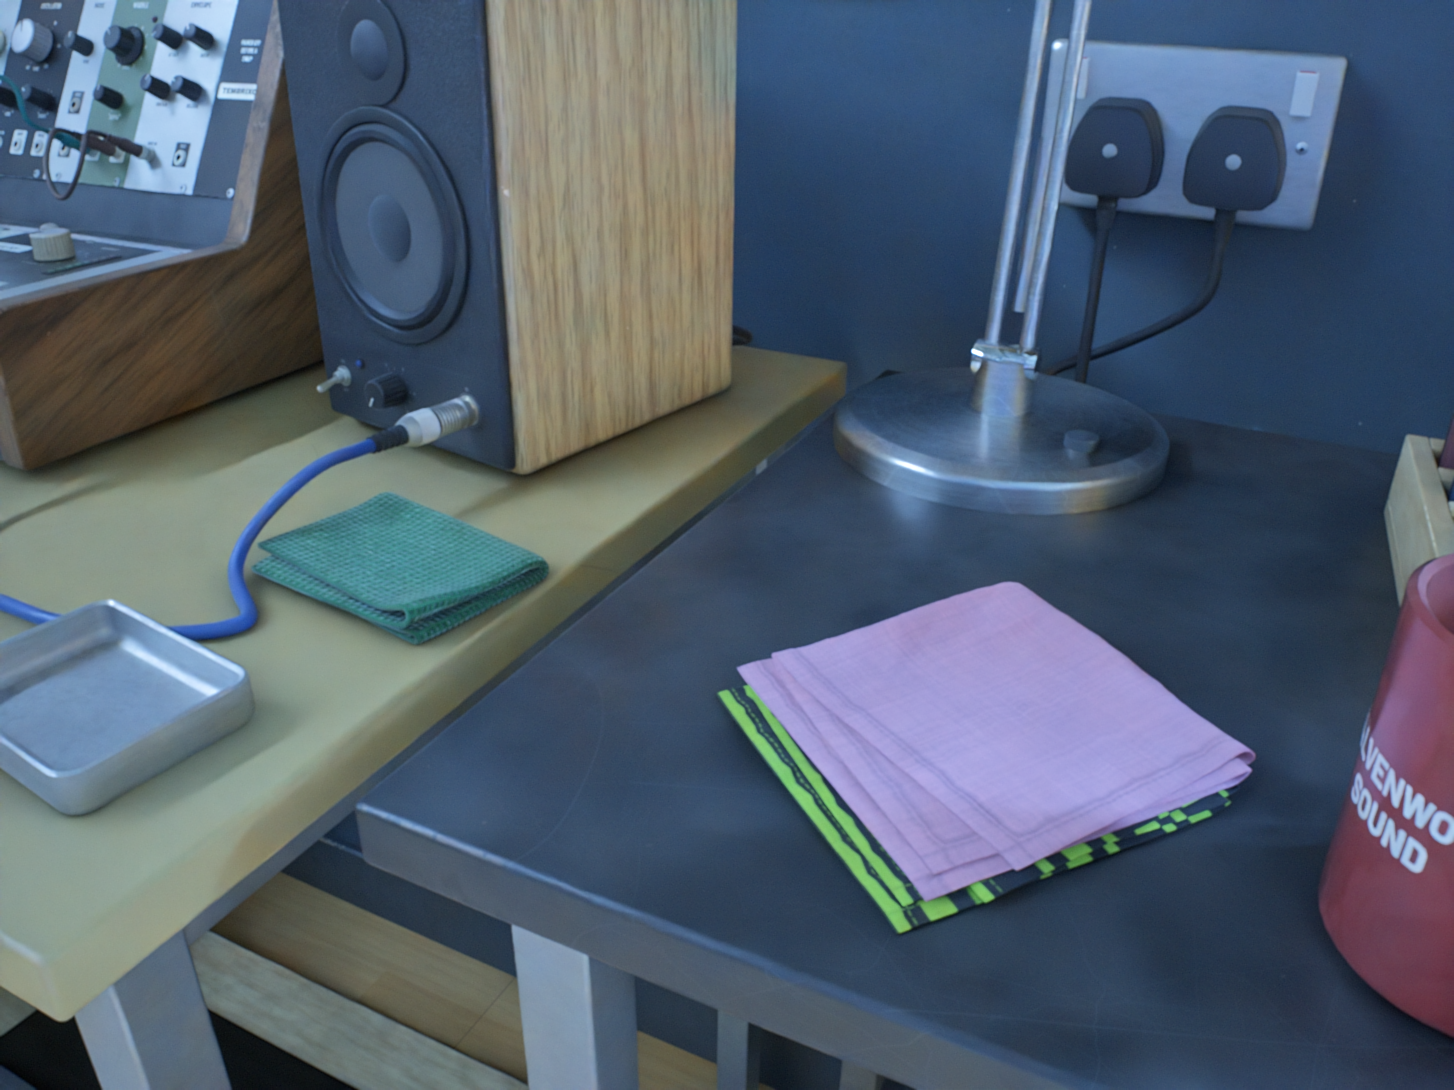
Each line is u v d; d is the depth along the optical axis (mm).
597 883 305
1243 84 566
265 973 1174
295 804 363
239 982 1162
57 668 400
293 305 689
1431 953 253
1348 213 606
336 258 569
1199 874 310
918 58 675
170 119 685
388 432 517
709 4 570
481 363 537
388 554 473
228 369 655
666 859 313
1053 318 701
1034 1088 256
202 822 338
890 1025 268
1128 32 619
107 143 690
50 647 403
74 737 366
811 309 771
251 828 347
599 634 420
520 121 493
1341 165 598
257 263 657
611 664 402
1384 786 260
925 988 274
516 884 312
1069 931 291
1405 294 608
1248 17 590
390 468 581
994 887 299
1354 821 274
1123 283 674
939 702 368
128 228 698
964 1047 261
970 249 707
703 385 658
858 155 715
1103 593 453
